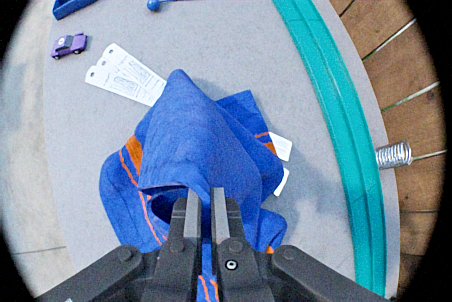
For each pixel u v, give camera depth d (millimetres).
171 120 158
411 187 387
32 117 898
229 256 66
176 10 298
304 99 304
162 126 160
